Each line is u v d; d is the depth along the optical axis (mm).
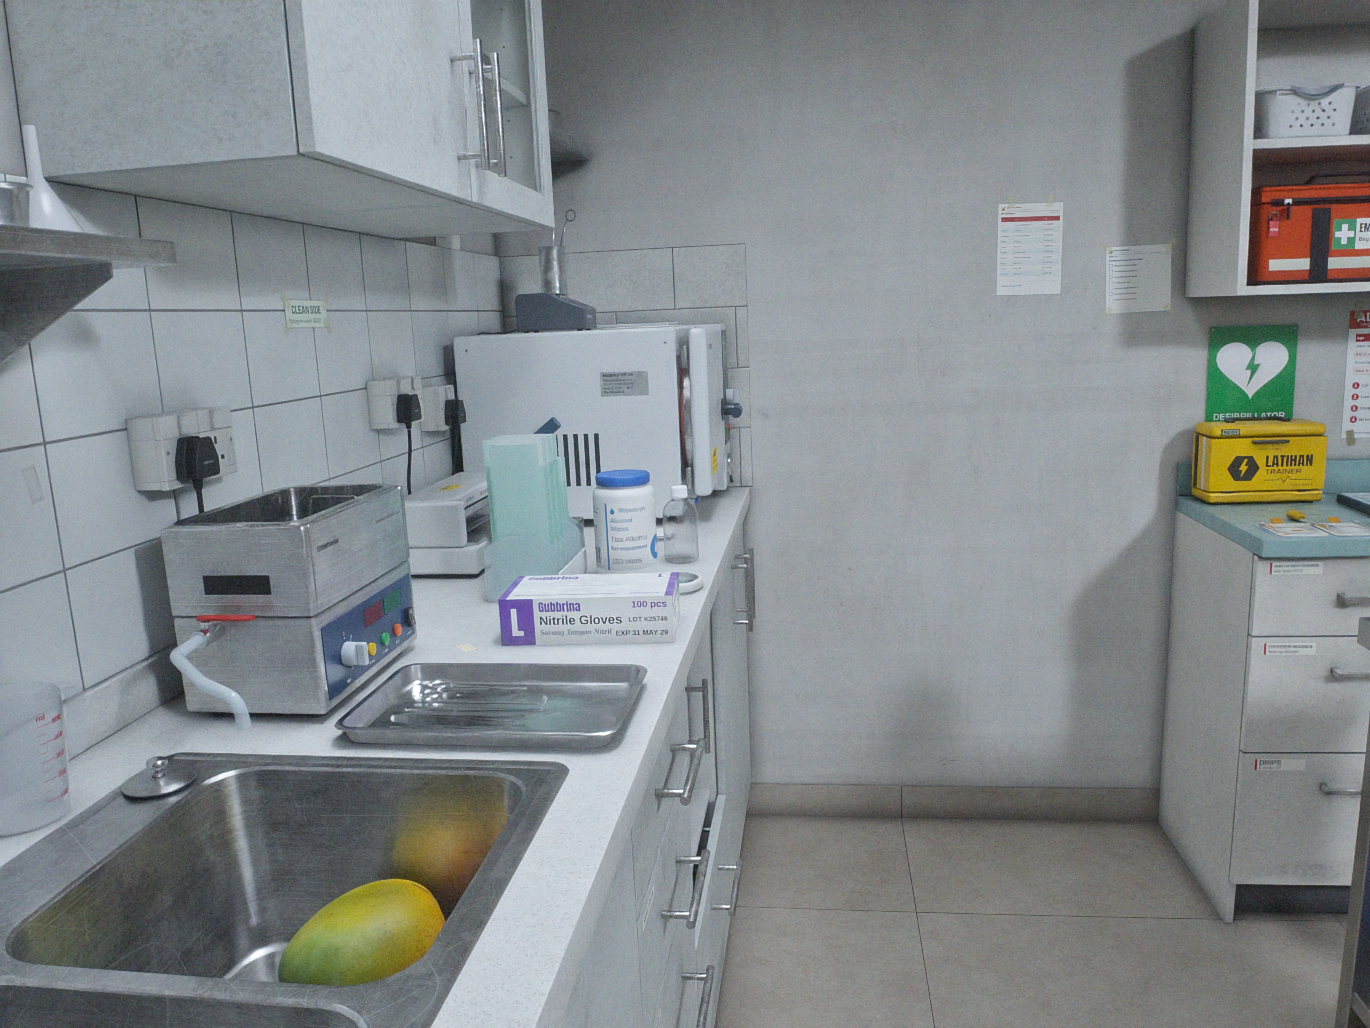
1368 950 1523
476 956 689
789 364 2484
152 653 1187
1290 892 2153
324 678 1112
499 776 970
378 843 998
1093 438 2422
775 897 2326
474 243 2374
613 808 895
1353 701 1994
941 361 2435
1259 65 2206
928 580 2542
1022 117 2305
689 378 2054
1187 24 2222
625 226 2472
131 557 1153
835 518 2543
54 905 774
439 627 1463
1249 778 2052
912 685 2600
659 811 1217
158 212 1209
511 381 2089
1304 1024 1819
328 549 1127
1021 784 2613
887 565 2548
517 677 1218
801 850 2528
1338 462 2343
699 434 2063
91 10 970
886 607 2569
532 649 1346
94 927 813
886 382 2462
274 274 1472
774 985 2016
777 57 2350
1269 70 2205
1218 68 2091
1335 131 1975
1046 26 2261
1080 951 2073
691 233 2454
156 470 1152
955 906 2256
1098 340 2378
